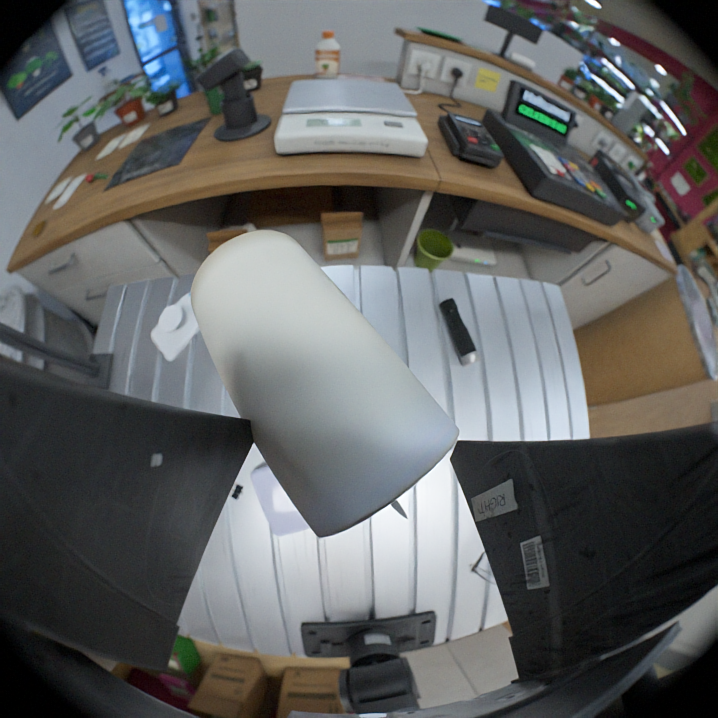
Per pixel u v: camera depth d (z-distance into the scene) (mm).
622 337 871
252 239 112
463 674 485
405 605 242
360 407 80
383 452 74
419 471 72
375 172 351
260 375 87
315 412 79
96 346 296
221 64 213
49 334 374
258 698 351
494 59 356
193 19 718
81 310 586
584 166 393
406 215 539
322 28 513
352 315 105
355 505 69
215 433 62
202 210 646
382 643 186
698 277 622
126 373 293
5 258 342
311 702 355
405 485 70
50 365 359
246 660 524
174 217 502
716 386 1693
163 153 346
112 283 509
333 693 416
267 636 207
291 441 79
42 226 280
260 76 417
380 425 78
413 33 322
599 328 1054
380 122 328
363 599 243
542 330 376
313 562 255
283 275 103
